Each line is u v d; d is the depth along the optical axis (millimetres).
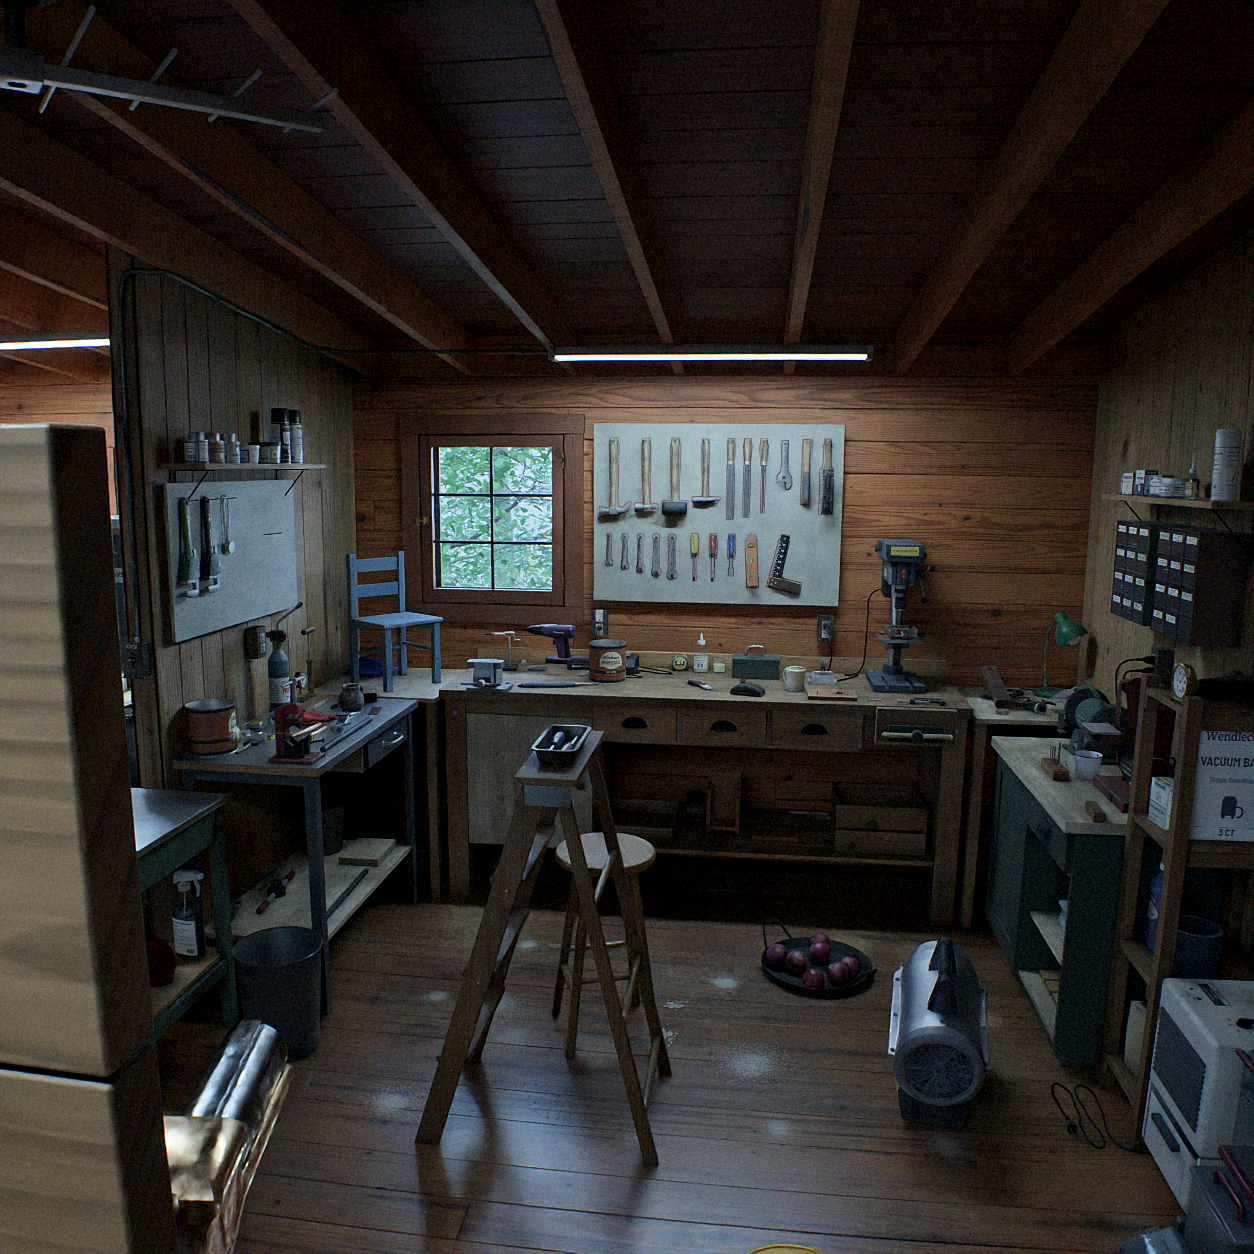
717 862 4649
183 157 2150
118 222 2657
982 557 4324
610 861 2810
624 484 4446
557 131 2361
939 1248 2289
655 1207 2434
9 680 202
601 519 4483
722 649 4538
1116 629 3886
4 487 195
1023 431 4219
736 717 3974
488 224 2905
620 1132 2724
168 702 3181
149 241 2802
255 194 2474
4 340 3705
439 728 4776
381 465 4611
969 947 3805
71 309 3833
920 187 2637
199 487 3266
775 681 4287
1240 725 2450
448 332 4084
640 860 3051
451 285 3668
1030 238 2995
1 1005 215
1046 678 4236
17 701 202
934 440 4274
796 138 2367
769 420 4352
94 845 209
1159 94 2059
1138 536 3298
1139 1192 2456
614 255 3290
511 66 2051
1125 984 2839
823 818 4443
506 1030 3229
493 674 4020
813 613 4459
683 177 2624
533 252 3274
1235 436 2732
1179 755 2464
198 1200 1875
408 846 4122
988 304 3728
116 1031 217
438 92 2169
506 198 2798
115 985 217
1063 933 3222
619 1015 2528
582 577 4551
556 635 4321
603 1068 3026
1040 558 4292
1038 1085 2923
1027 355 3857
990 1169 2561
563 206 2853
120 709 217
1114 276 2889
